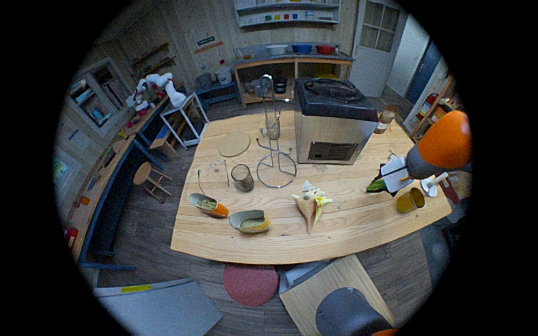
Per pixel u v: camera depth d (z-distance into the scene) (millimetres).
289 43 1639
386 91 2325
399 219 319
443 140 122
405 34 1248
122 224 1219
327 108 318
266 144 626
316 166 519
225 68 1908
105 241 907
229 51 1767
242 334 548
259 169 551
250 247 382
